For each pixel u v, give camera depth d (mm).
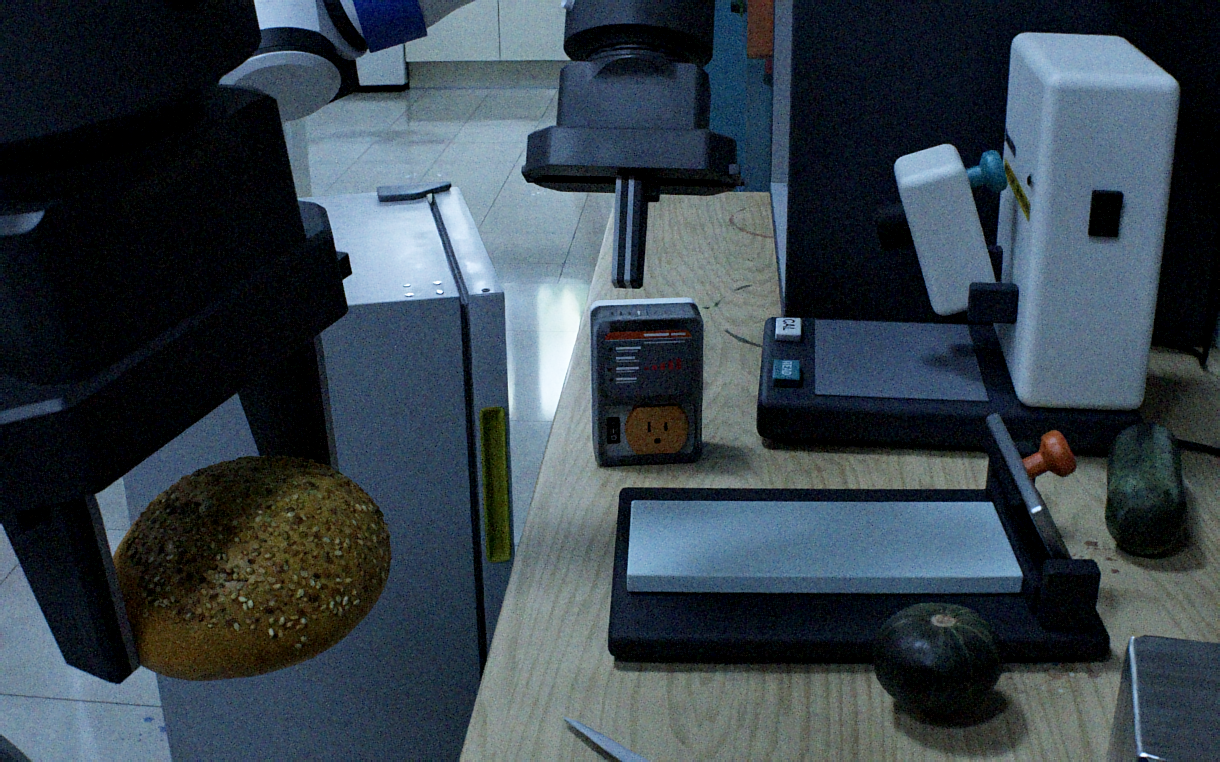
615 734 793
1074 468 886
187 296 328
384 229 1871
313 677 1768
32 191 297
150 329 319
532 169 823
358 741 1815
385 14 889
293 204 354
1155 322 1307
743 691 829
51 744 2241
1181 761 547
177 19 286
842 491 1014
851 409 1112
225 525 353
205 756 1782
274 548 349
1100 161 1011
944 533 924
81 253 298
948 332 1246
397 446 1675
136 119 300
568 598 929
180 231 322
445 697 1814
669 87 813
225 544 349
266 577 345
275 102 343
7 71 273
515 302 4188
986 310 1109
